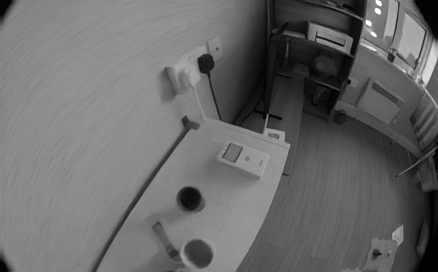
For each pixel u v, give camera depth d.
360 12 0.295
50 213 0.112
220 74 0.534
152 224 0.275
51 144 0.121
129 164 0.296
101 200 0.236
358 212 0.616
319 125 1.201
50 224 0.106
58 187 0.137
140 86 0.259
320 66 0.892
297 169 0.998
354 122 1.120
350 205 0.683
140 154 0.320
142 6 0.167
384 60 0.449
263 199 0.277
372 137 0.940
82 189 0.189
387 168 0.674
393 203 0.444
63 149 0.145
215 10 0.344
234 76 0.659
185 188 0.270
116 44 0.172
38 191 0.094
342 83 0.846
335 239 0.578
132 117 0.269
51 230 0.104
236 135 0.391
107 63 0.175
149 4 0.176
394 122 0.674
